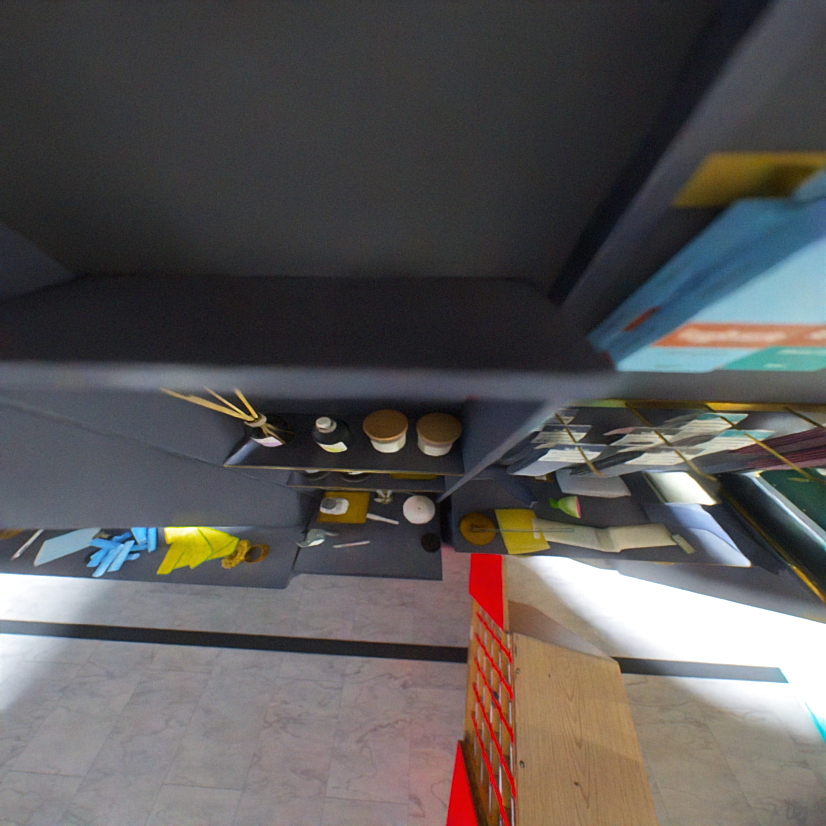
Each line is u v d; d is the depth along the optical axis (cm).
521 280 24.8
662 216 17.1
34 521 25.2
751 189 16.7
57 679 103.8
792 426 52.1
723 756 89.3
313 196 19.9
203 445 40.0
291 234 22.6
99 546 77.5
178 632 114.5
